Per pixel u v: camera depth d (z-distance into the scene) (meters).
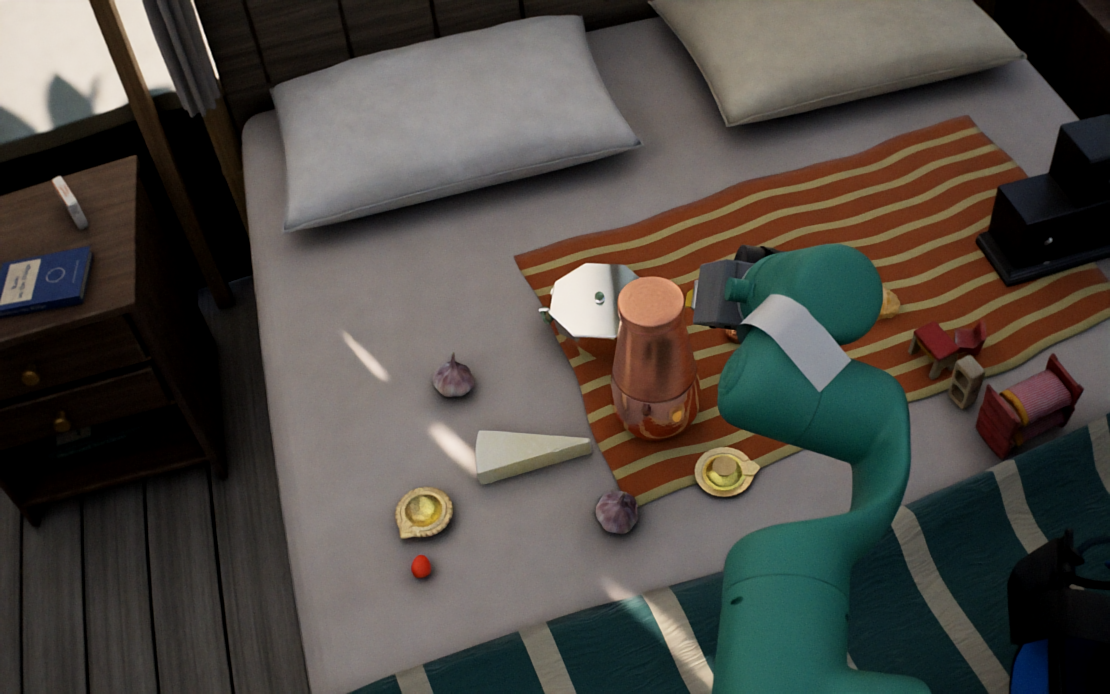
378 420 1.641
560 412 1.624
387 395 1.669
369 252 1.865
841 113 1.991
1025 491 1.432
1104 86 2.198
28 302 1.839
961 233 1.777
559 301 1.671
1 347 1.826
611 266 1.707
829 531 0.731
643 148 1.971
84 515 2.246
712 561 1.449
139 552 2.178
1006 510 1.426
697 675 1.341
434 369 1.693
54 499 2.185
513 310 1.755
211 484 2.301
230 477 2.282
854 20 1.957
